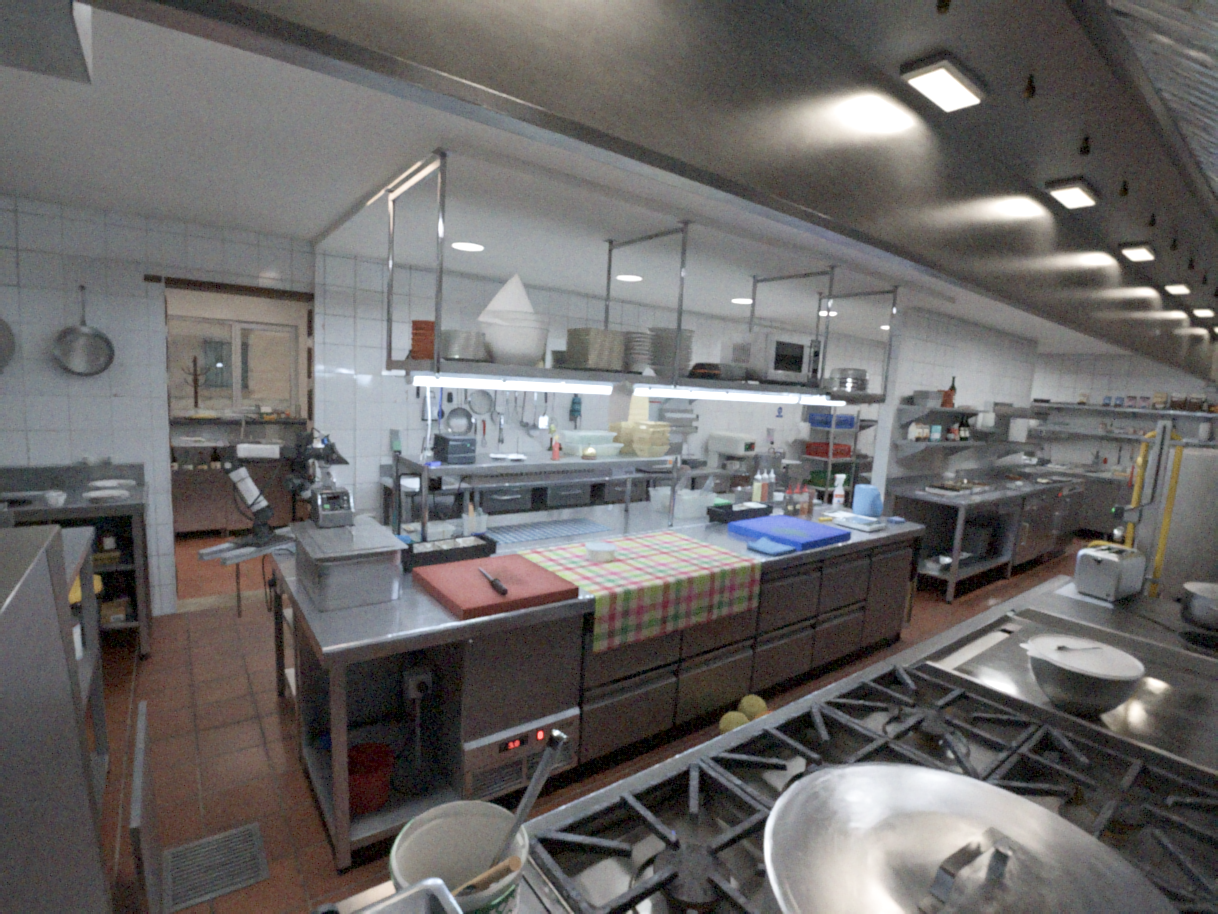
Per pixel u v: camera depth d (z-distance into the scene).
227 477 5.483
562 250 3.681
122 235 3.385
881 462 5.311
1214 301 3.822
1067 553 6.892
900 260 1.567
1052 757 1.332
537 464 2.987
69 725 0.519
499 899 0.695
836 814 0.669
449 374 2.581
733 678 2.974
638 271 4.220
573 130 0.914
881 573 3.754
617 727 2.532
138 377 3.534
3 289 3.099
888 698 1.475
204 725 2.647
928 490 5.241
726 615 2.841
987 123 1.684
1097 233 2.619
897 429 5.303
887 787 0.722
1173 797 1.086
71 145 2.291
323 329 4.107
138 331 3.502
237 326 7.841
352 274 4.169
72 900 0.462
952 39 1.299
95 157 2.431
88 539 2.021
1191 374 4.453
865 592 3.664
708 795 1.151
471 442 2.833
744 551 3.118
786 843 0.626
